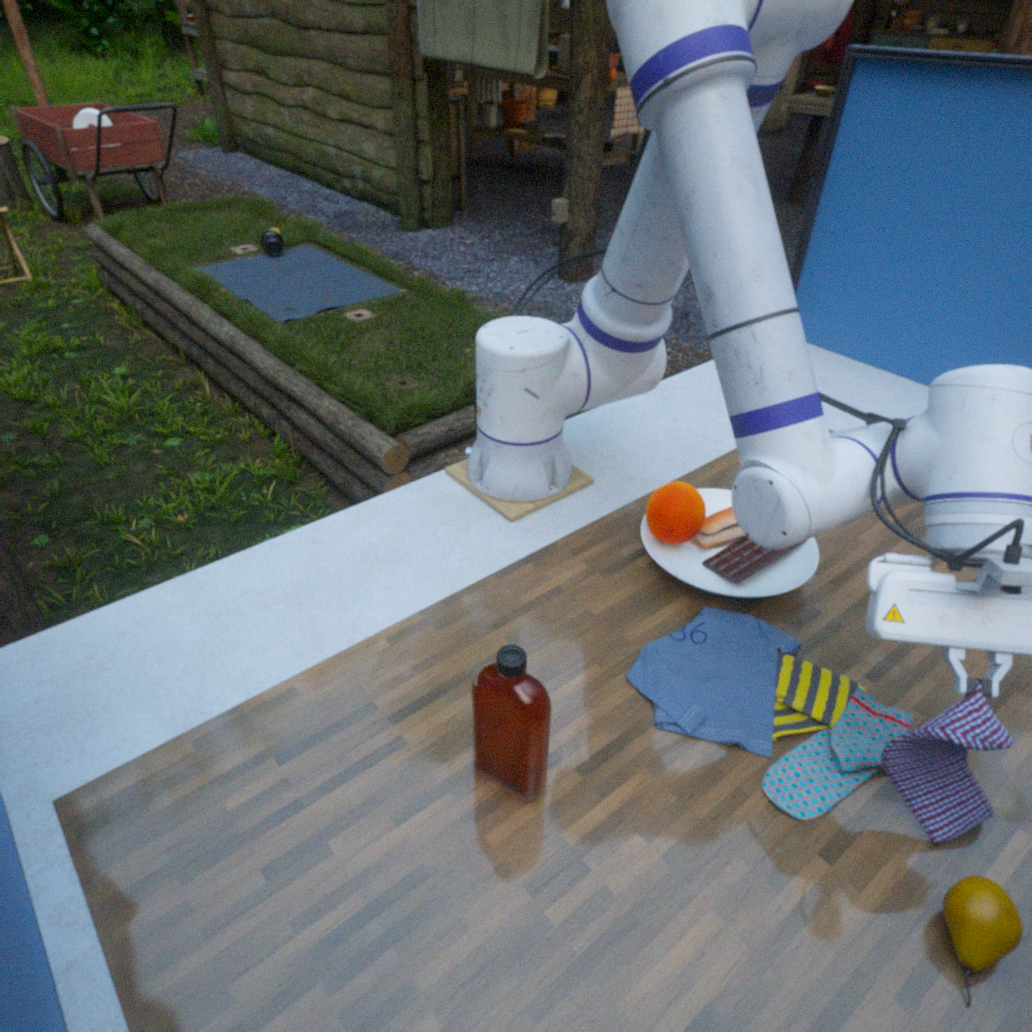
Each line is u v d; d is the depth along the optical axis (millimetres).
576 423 1602
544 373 1220
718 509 1315
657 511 1192
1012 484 744
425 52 4559
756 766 918
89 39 11914
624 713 979
